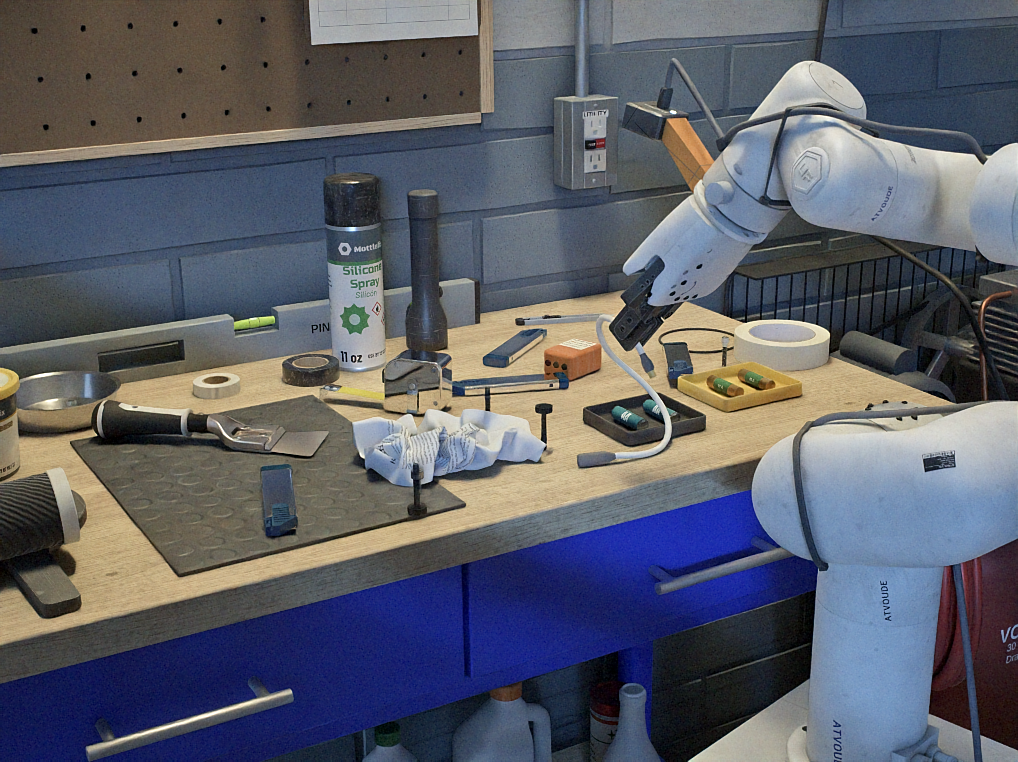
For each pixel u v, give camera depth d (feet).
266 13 5.226
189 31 5.103
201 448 4.593
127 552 3.881
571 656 4.499
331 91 5.439
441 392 4.854
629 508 4.297
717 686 7.561
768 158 3.678
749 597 4.833
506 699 5.901
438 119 5.687
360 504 4.147
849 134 3.457
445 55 5.639
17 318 5.158
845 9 6.710
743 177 3.736
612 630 4.490
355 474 4.368
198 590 3.660
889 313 7.425
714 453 4.538
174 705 3.771
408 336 5.619
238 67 5.230
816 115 3.525
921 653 3.532
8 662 3.433
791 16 6.555
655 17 6.181
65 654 3.502
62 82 4.931
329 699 4.017
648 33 6.186
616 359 4.596
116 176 5.206
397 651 4.090
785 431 4.722
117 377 5.250
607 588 4.430
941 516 2.944
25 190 5.047
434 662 4.169
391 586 4.016
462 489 4.278
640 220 6.445
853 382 5.198
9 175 5.007
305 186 5.580
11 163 4.908
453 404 5.013
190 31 5.105
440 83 5.662
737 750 3.858
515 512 4.111
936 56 7.098
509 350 5.491
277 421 4.829
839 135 3.451
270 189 5.510
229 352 5.447
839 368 5.357
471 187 5.958
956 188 3.562
